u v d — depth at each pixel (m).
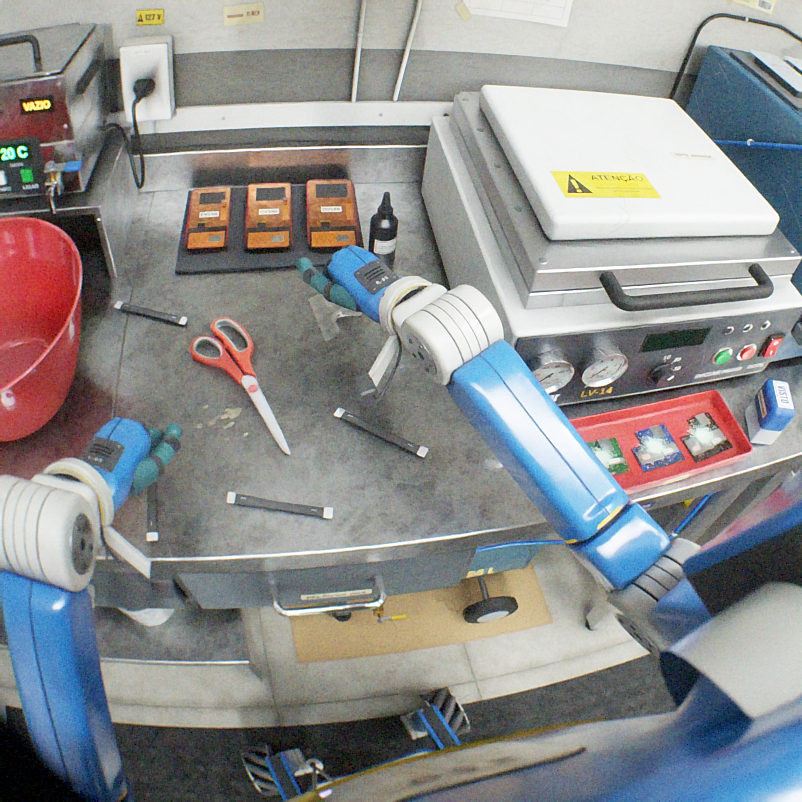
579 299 0.657
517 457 0.520
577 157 0.730
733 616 0.195
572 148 0.744
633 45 1.014
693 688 0.196
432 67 0.936
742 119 0.933
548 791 0.123
